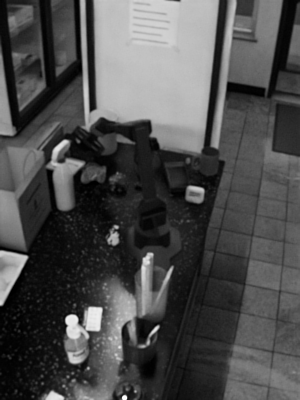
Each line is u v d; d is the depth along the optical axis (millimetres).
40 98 3763
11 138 3591
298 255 2686
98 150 1845
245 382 2029
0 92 3325
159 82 1992
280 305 2390
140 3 1785
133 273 1518
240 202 3059
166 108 2065
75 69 4344
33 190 1544
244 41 4034
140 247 1586
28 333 1311
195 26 1789
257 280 2527
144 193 1515
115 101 2112
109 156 2047
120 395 1126
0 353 1249
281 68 4253
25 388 1168
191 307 2299
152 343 1198
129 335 1295
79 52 4375
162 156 2061
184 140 2145
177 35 1833
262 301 2410
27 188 1492
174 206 1794
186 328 2236
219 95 1954
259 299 2421
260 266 2611
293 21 3933
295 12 3887
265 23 3873
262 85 4256
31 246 1595
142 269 1246
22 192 1458
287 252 2704
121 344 1300
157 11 1789
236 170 3345
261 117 3998
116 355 1270
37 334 1311
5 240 1558
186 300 1437
